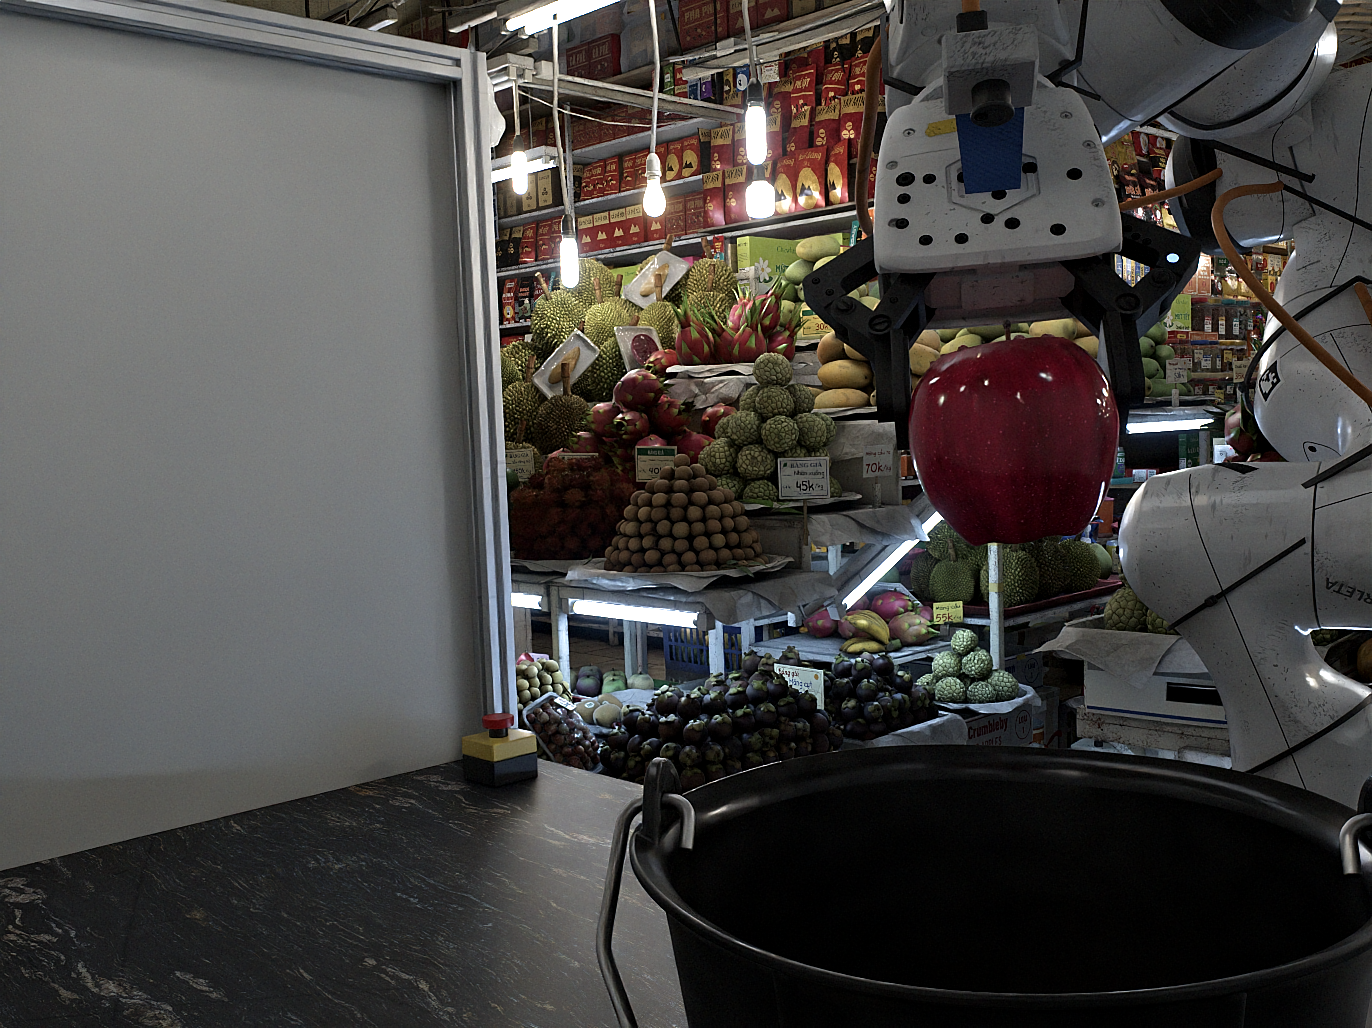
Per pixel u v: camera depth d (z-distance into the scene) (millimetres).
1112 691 2092
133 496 1481
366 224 1671
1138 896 660
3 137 1378
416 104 1716
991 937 691
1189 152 1009
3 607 1391
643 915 1203
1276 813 602
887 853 692
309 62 1612
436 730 1765
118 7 1415
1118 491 5772
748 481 3373
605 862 1351
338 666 1662
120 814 1481
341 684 1666
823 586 3041
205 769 1547
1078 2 668
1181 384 4856
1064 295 571
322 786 1652
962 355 501
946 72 520
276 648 1604
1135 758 676
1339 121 952
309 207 1617
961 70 518
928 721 3278
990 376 488
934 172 572
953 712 3445
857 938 683
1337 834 561
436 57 1698
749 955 451
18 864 1409
